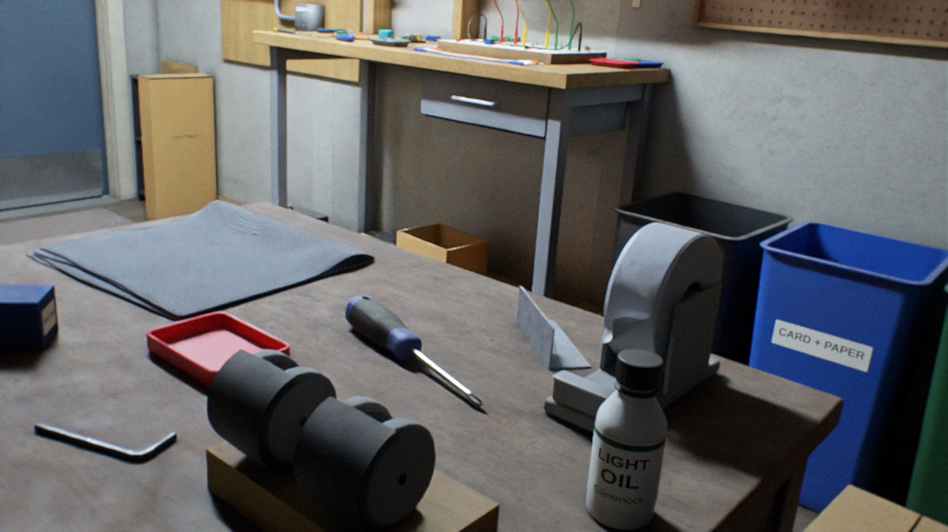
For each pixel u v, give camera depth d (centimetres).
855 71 192.1
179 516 50.2
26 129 360.6
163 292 82.7
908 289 160.3
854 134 195.0
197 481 53.8
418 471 44.6
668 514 53.8
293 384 47.5
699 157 221.6
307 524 46.1
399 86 289.9
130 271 88.0
